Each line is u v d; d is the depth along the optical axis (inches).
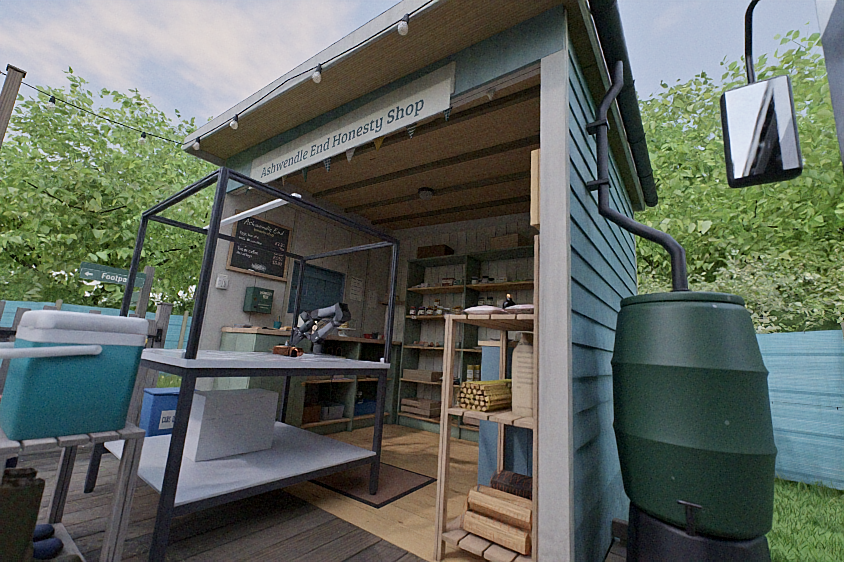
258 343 109.40
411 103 76.58
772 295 202.66
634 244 126.84
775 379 155.97
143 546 54.93
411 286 168.30
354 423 141.45
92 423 41.07
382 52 74.49
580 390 54.91
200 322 53.63
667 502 47.37
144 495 72.28
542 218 54.90
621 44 64.89
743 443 44.79
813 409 147.24
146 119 382.44
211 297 119.76
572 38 66.64
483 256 150.75
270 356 79.94
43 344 38.30
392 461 104.32
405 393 160.23
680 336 49.38
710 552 44.90
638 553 50.98
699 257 280.64
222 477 60.24
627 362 53.92
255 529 61.97
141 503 68.68
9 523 36.41
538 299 54.57
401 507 74.39
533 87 79.38
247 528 62.12
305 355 93.31
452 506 76.51
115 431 43.12
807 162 270.25
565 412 47.85
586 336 59.68
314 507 71.76
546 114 57.84
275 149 108.59
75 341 40.16
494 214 158.26
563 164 54.56
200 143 121.24
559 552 45.20
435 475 94.94
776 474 150.01
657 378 49.85
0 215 407.49
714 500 44.65
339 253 103.38
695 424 46.33
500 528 54.19
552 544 45.82
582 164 65.79
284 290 141.66
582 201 62.79
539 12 62.22
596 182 65.35
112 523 40.46
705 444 45.45
